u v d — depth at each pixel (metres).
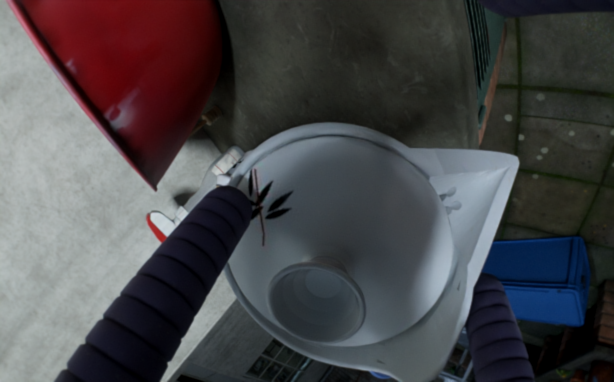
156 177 0.191
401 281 0.078
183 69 0.159
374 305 0.082
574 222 0.862
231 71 0.267
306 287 0.075
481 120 0.269
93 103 0.105
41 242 0.295
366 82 0.174
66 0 0.077
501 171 0.078
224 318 2.416
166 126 0.166
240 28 0.205
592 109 0.554
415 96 0.157
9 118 0.232
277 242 0.084
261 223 0.086
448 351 0.066
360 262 0.078
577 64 0.511
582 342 1.035
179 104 0.170
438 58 0.127
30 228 0.280
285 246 0.083
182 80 0.162
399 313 0.083
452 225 0.080
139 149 0.148
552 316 0.945
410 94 0.158
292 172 0.080
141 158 0.154
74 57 0.089
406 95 0.161
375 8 0.127
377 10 0.127
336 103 0.209
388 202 0.074
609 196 0.661
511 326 0.056
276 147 0.085
